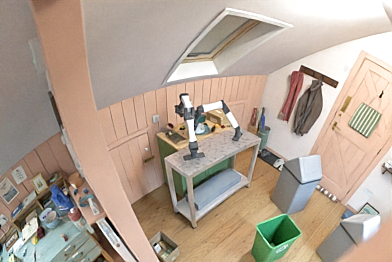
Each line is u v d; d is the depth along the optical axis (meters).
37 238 0.797
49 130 0.614
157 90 1.250
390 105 1.680
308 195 2.412
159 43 0.612
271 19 0.747
